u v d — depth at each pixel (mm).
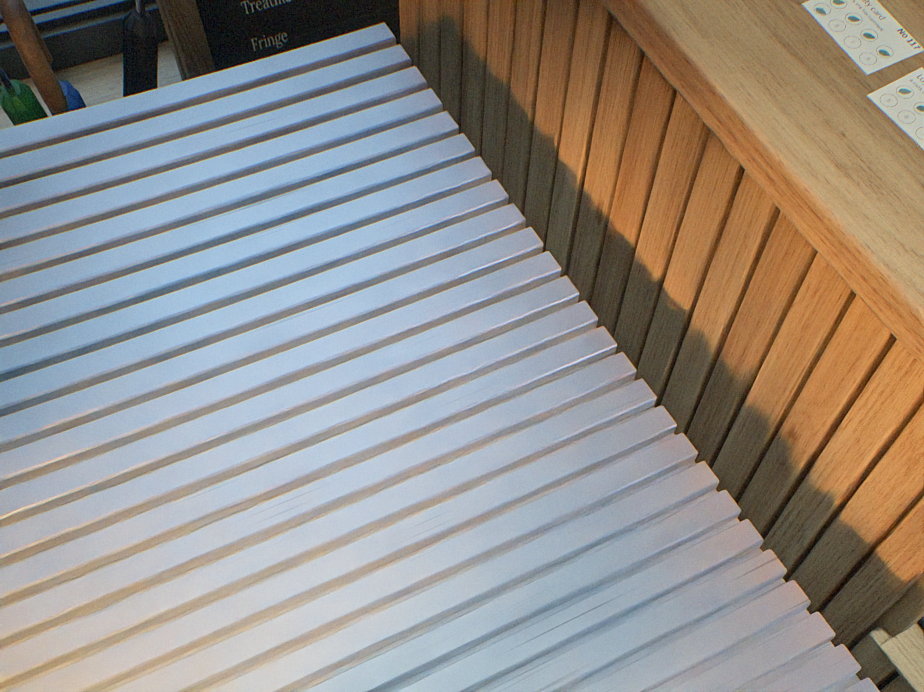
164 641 701
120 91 1525
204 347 806
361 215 876
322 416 789
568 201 1011
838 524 867
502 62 1003
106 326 806
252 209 869
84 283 826
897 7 741
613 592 745
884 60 718
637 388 824
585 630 732
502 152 1089
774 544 970
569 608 736
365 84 940
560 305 861
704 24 721
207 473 759
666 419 814
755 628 742
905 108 700
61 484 745
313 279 844
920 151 686
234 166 886
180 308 820
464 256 867
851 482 827
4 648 703
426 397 817
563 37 896
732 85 699
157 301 821
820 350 795
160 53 1564
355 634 714
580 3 855
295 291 837
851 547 867
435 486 771
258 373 800
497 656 716
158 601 713
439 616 729
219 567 728
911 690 890
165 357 807
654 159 862
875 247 649
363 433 785
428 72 1152
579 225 1013
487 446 790
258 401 789
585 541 761
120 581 717
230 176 886
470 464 781
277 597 722
